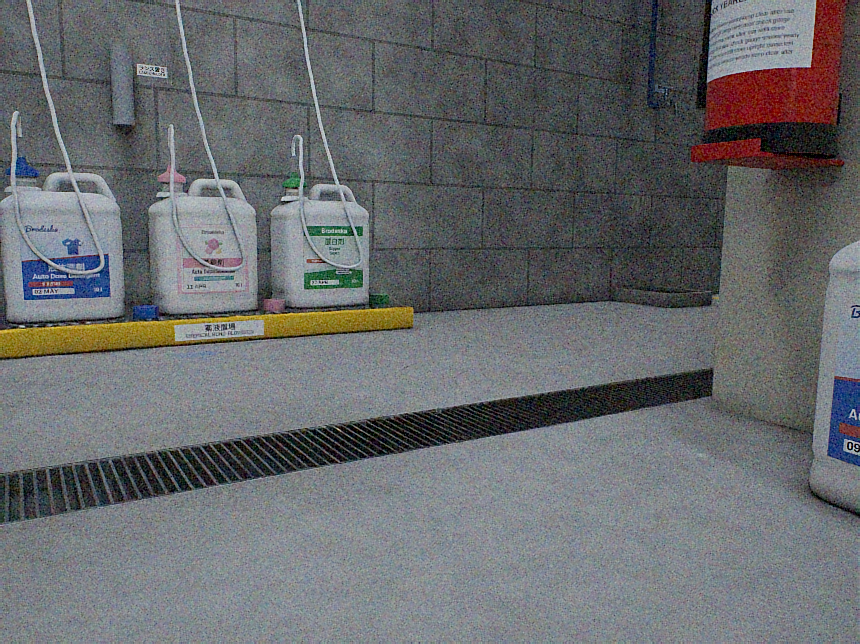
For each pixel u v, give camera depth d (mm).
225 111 1777
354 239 1743
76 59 1590
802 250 909
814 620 472
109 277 1461
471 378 1220
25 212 1368
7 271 1378
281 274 1727
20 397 1049
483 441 860
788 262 926
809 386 912
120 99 1593
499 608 482
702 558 559
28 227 1372
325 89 1909
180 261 1532
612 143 2494
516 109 2254
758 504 671
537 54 2271
